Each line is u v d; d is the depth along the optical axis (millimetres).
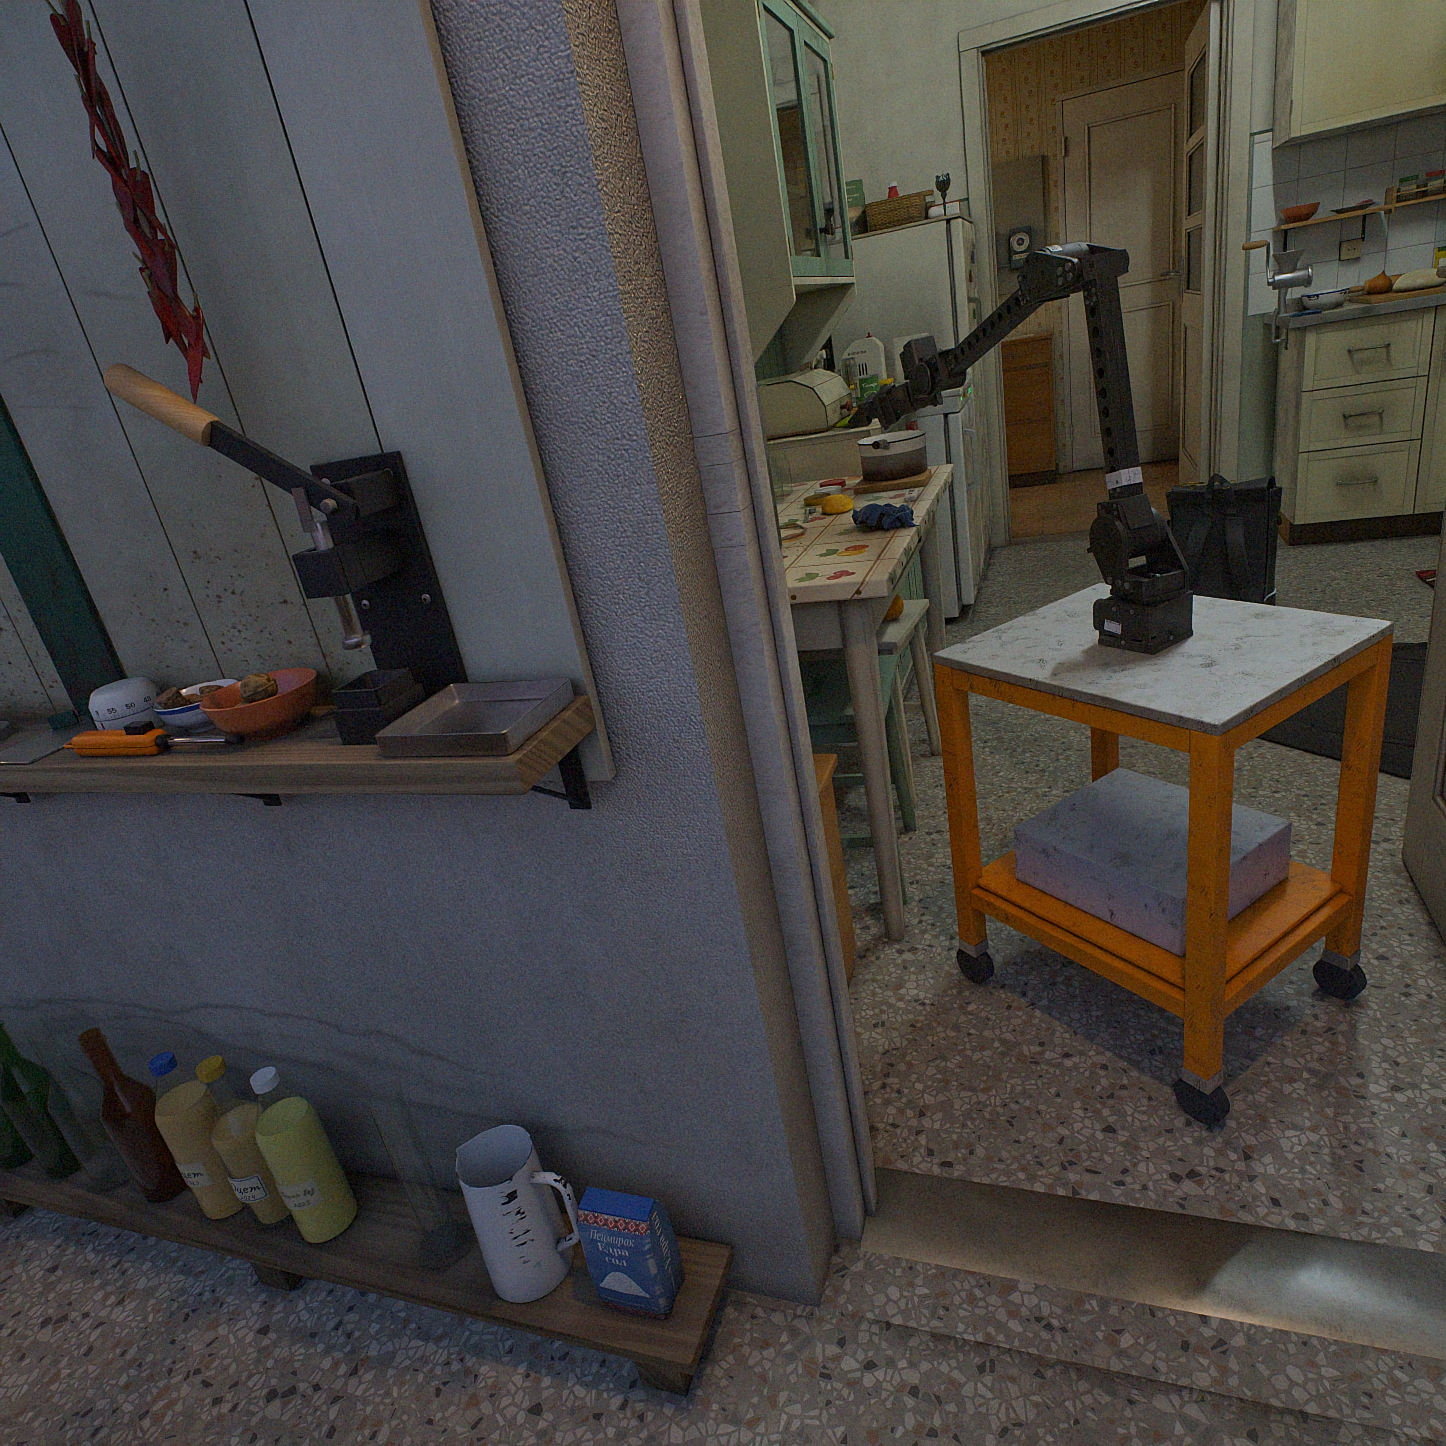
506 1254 1107
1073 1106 1377
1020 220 5287
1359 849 1358
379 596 883
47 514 985
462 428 788
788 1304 1174
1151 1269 1130
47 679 1111
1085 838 1453
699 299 798
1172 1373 1025
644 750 893
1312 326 3280
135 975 1365
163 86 748
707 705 867
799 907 1037
